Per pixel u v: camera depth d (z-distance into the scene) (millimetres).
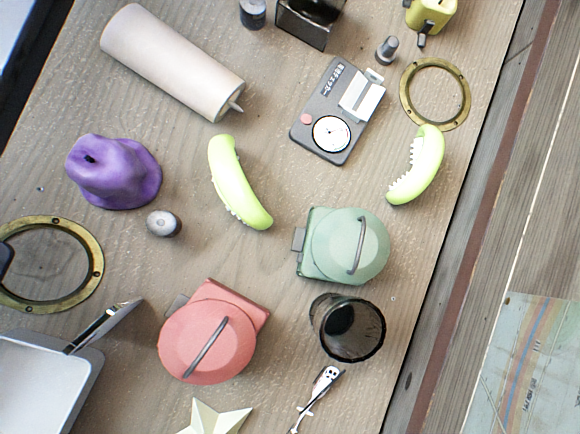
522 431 492
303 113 781
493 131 886
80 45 688
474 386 624
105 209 698
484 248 743
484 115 928
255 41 775
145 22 658
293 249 768
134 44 653
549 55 776
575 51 698
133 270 711
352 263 657
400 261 864
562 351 479
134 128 712
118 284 704
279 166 788
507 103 872
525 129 760
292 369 794
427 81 884
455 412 646
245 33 769
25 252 664
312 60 808
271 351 782
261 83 778
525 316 561
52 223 672
